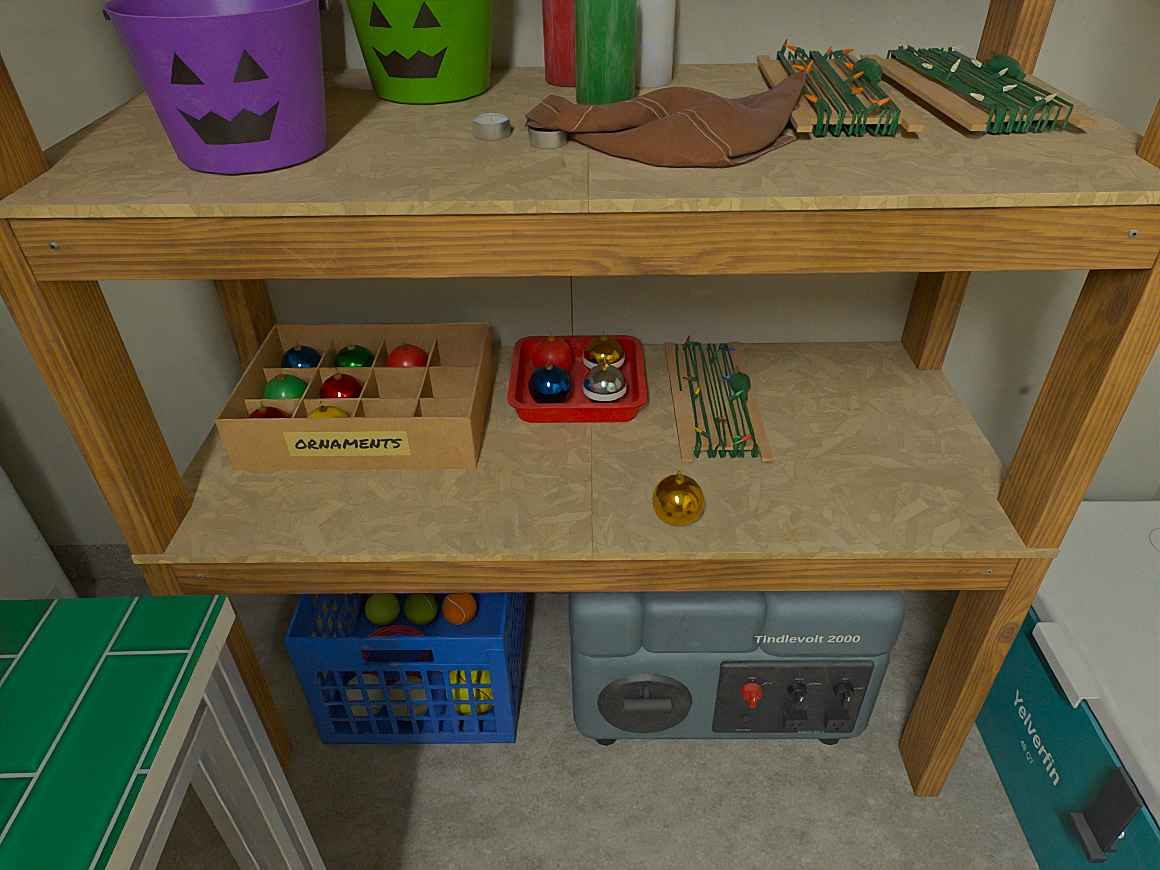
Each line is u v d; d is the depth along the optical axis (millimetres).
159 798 543
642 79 965
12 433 1454
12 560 1371
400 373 1177
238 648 1156
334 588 994
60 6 1035
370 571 976
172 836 1251
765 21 1040
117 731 536
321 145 781
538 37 1052
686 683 1224
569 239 714
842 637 1154
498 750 1357
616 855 1217
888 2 1026
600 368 1145
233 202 691
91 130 863
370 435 1041
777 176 723
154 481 939
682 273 734
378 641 1202
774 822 1253
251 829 756
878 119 797
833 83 877
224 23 654
